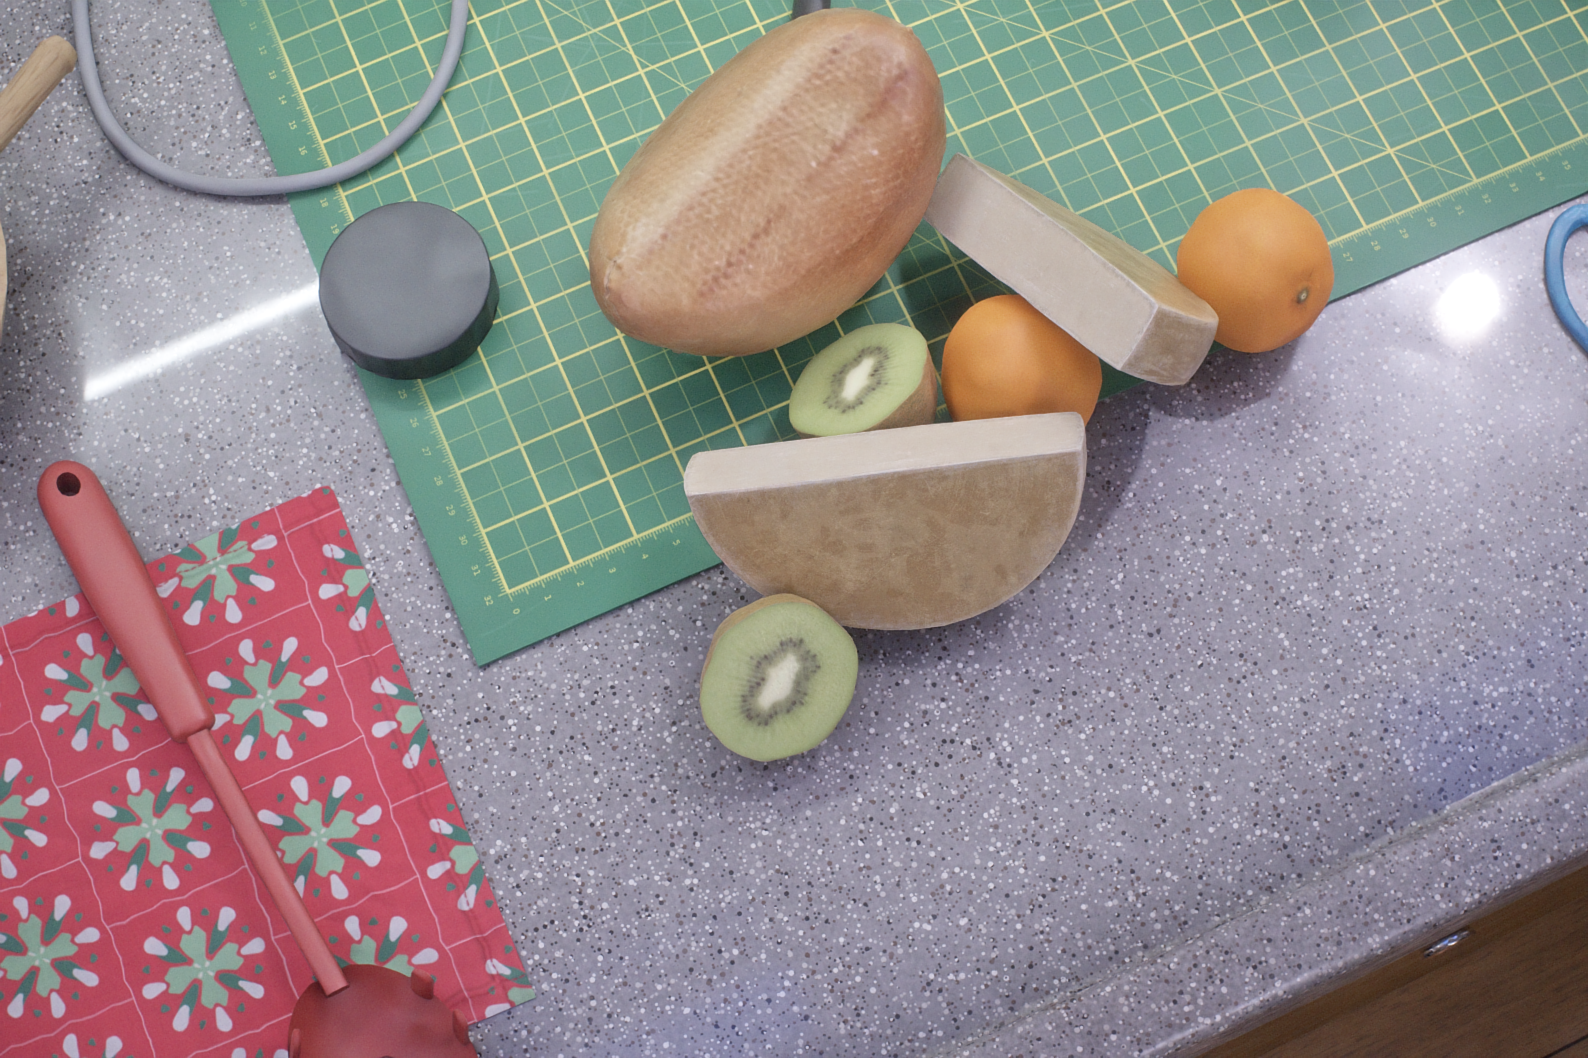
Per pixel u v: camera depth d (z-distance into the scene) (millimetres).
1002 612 898
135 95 976
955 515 849
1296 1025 1462
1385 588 897
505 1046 854
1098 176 949
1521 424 915
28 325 946
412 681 897
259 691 896
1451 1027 1747
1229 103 957
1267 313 881
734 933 865
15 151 970
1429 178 945
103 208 961
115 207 961
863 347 901
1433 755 877
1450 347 926
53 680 900
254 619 905
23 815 884
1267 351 927
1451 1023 1748
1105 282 836
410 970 863
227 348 940
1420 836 839
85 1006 861
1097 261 842
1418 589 896
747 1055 851
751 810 878
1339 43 965
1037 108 959
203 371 937
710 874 872
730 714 859
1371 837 868
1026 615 898
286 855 877
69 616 907
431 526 912
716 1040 853
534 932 867
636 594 902
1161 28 969
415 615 904
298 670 898
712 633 899
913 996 856
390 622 904
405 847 877
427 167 958
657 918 867
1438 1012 1751
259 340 940
